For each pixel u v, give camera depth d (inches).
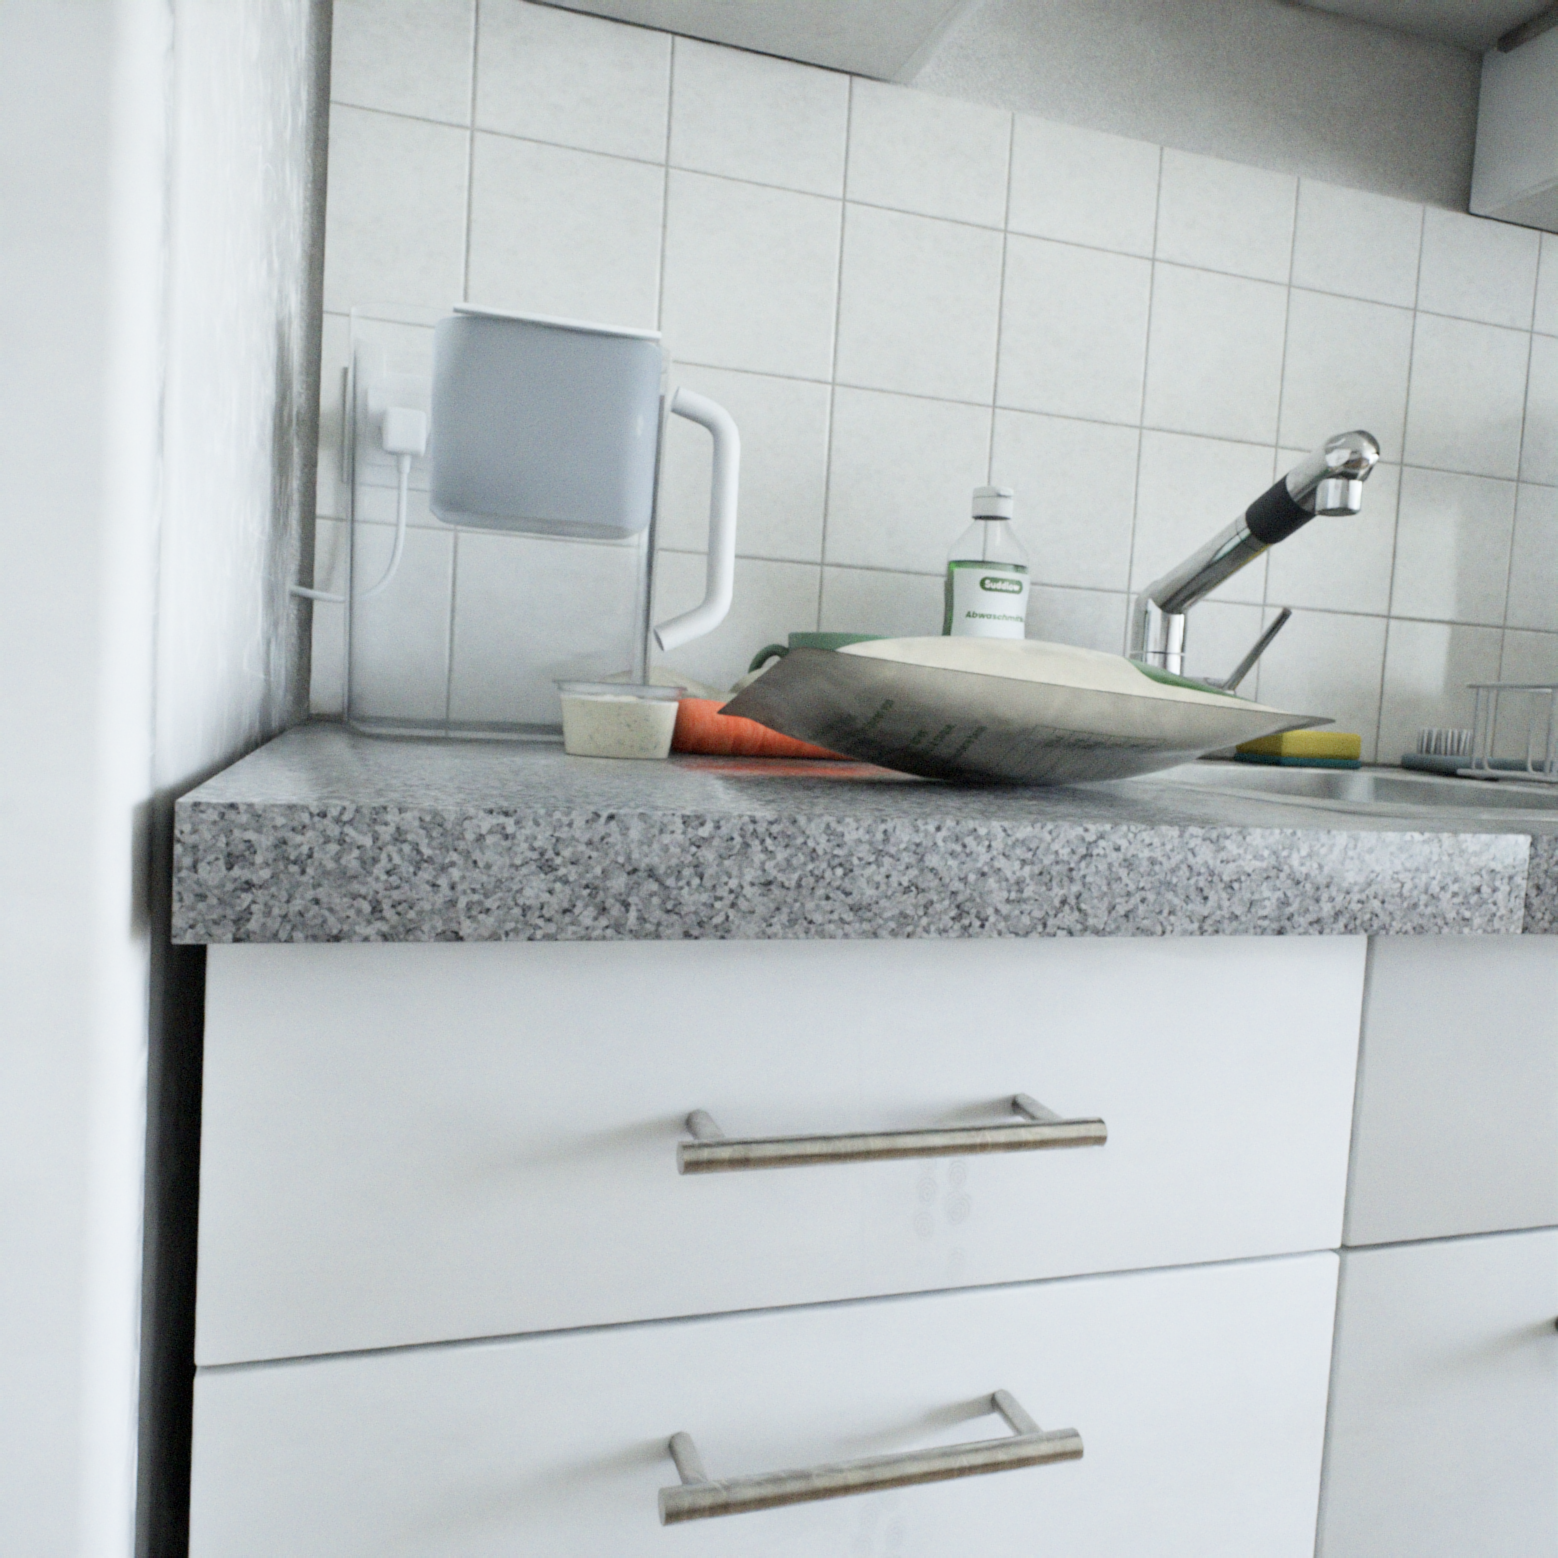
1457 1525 21.96
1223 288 44.70
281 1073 15.27
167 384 14.94
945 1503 18.67
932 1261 18.28
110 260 12.68
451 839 14.22
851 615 41.25
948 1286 18.40
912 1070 17.94
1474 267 48.10
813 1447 17.91
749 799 17.58
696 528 39.40
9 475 12.53
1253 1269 20.13
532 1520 16.70
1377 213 46.51
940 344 41.49
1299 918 18.02
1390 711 48.48
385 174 35.79
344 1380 15.79
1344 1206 20.79
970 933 16.38
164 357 13.95
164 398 14.04
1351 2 44.25
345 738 27.28
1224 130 44.48
